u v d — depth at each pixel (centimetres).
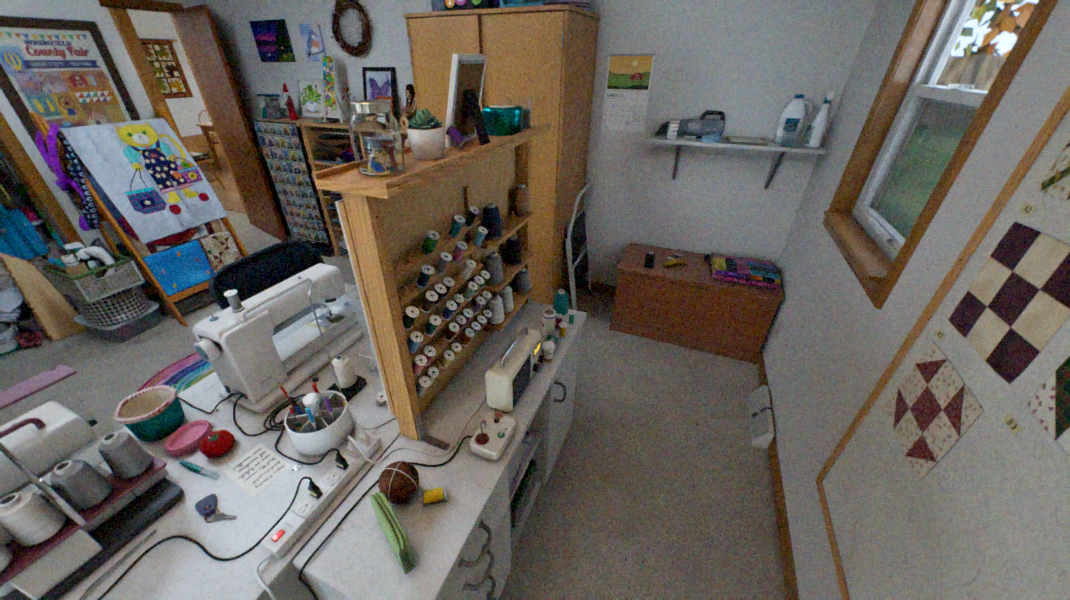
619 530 159.7
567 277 293.3
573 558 150.8
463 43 211.2
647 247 279.9
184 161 285.8
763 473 181.5
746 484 176.9
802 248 213.6
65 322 271.5
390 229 87.6
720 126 225.7
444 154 93.9
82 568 79.6
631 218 283.9
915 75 146.5
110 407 217.4
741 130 231.9
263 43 338.4
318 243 385.6
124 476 84.1
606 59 242.3
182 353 257.5
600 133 264.5
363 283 85.4
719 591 141.3
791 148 206.7
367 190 70.3
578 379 235.4
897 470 94.3
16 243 268.8
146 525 88.3
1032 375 66.4
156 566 82.1
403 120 284.7
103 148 250.6
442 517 90.7
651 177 264.9
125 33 424.2
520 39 200.4
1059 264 65.9
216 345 107.6
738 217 255.1
